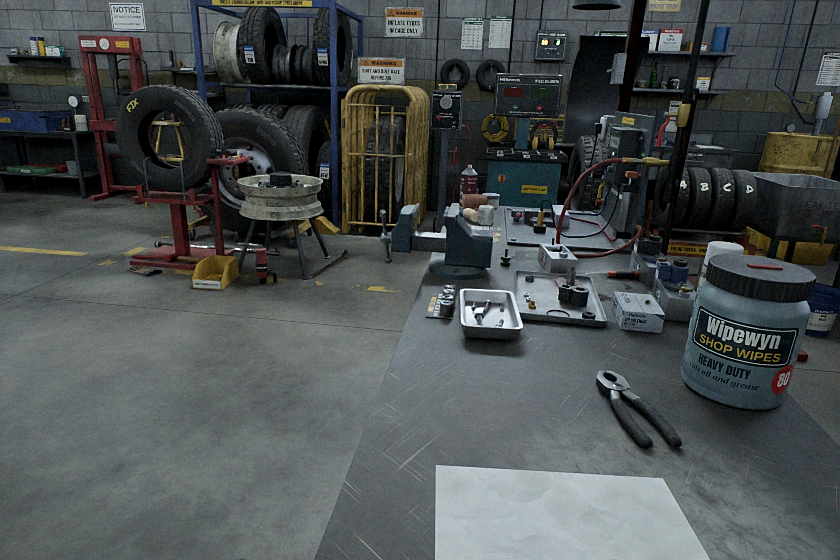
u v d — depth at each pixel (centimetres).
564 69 541.5
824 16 495.5
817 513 64.6
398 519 61.5
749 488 68.4
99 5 588.2
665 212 337.2
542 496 65.7
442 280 139.8
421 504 63.8
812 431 80.8
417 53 556.7
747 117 531.5
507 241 174.6
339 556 56.3
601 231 183.5
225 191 458.0
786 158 483.3
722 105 531.3
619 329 114.0
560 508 63.9
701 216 329.1
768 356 81.9
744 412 85.1
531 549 57.9
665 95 535.8
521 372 94.9
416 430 77.7
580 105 388.1
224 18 573.4
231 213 453.3
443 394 87.2
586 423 80.8
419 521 61.3
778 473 71.4
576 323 114.9
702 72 524.6
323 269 391.4
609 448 75.2
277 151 429.4
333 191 503.0
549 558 56.9
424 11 543.1
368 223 487.9
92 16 593.1
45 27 604.8
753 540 60.3
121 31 594.2
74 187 664.5
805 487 68.9
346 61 531.5
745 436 79.0
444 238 143.2
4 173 609.9
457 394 87.3
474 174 214.6
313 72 517.2
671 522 62.3
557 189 337.0
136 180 648.9
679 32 502.9
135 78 565.1
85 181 659.3
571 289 124.7
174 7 577.3
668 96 535.7
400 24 549.5
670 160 149.0
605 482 68.4
